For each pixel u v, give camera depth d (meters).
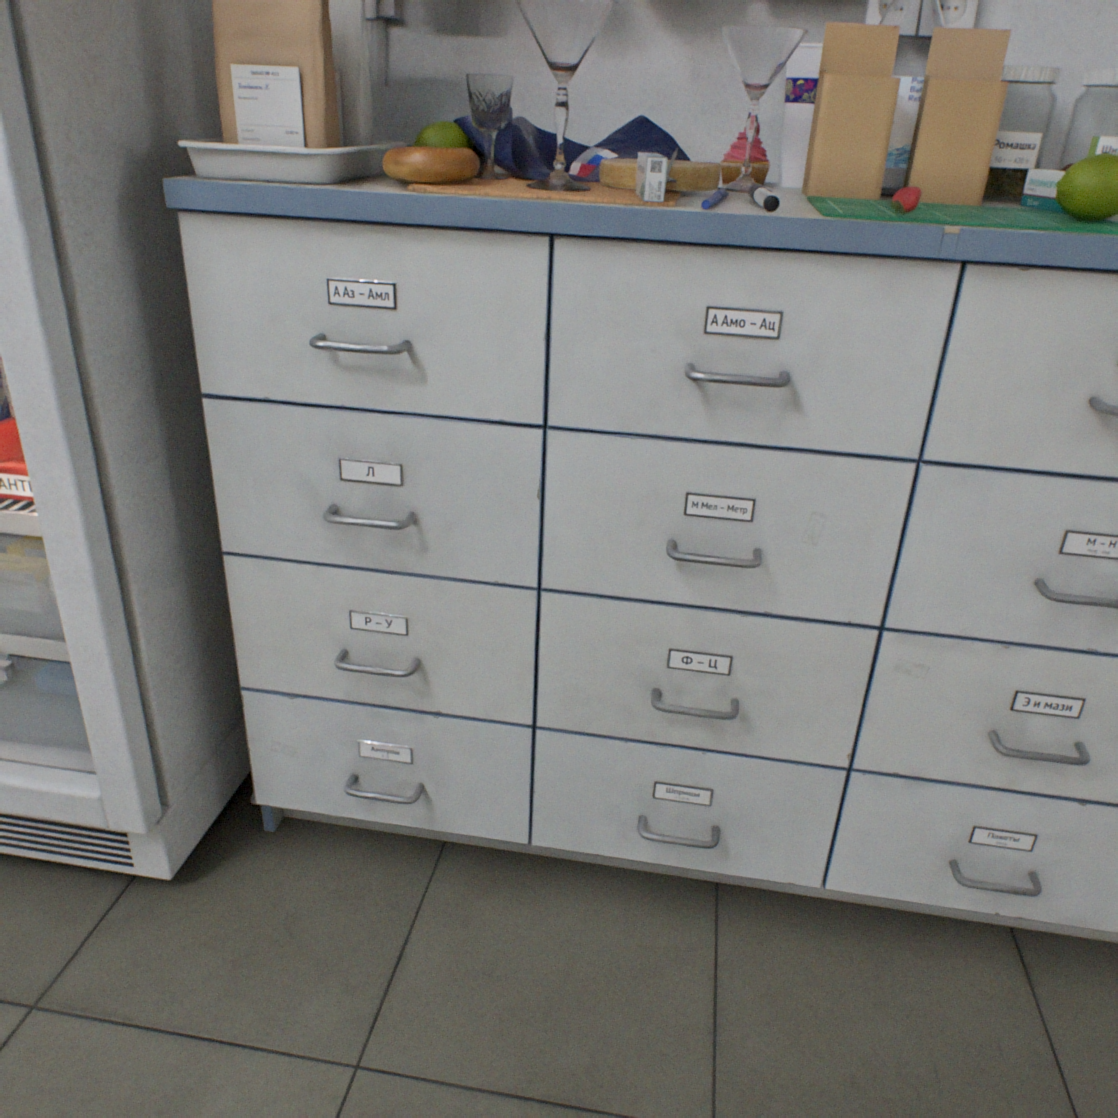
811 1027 1.108
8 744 1.244
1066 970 1.200
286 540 1.120
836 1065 1.065
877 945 1.223
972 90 1.039
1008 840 1.137
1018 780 1.100
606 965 1.175
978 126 1.052
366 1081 1.023
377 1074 1.031
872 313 0.900
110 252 0.965
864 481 0.974
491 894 1.273
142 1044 1.051
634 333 0.946
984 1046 1.095
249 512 1.112
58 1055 1.035
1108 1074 1.069
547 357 0.981
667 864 1.244
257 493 1.098
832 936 1.233
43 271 0.871
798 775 1.148
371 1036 1.072
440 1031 1.082
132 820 1.151
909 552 0.999
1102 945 1.239
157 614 1.128
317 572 1.133
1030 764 1.088
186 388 1.137
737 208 0.918
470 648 1.145
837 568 1.021
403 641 1.157
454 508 1.065
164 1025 1.073
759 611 1.059
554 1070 1.044
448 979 1.146
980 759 1.096
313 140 0.968
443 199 0.904
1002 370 0.904
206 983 1.126
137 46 0.972
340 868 1.304
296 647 1.188
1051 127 1.240
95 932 1.187
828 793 1.152
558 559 1.072
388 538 1.096
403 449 1.043
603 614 1.094
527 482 1.036
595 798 1.215
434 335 0.980
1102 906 1.159
